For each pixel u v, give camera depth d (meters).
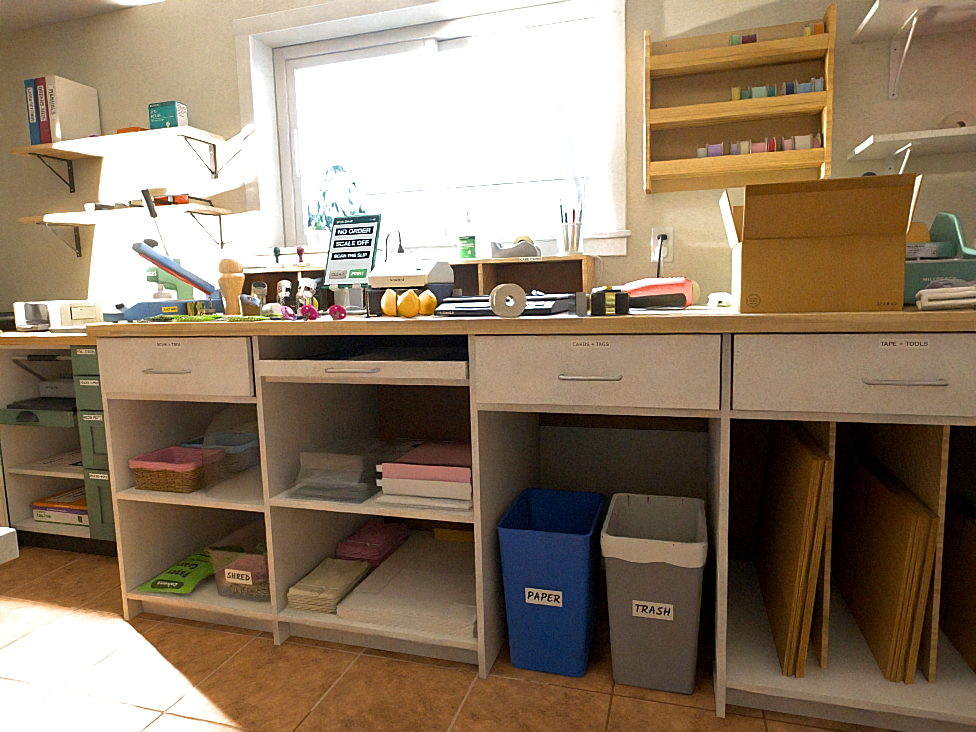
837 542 1.859
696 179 1.934
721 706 1.409
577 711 1.446
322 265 2.340
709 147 1.855
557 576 1.535
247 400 1.686
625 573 1.483
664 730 1.376
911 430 1.483
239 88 2.354
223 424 2.298
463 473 1.600
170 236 2.545
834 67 1.798
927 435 1.386
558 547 1.521
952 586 1.543
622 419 2.056
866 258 1.264
